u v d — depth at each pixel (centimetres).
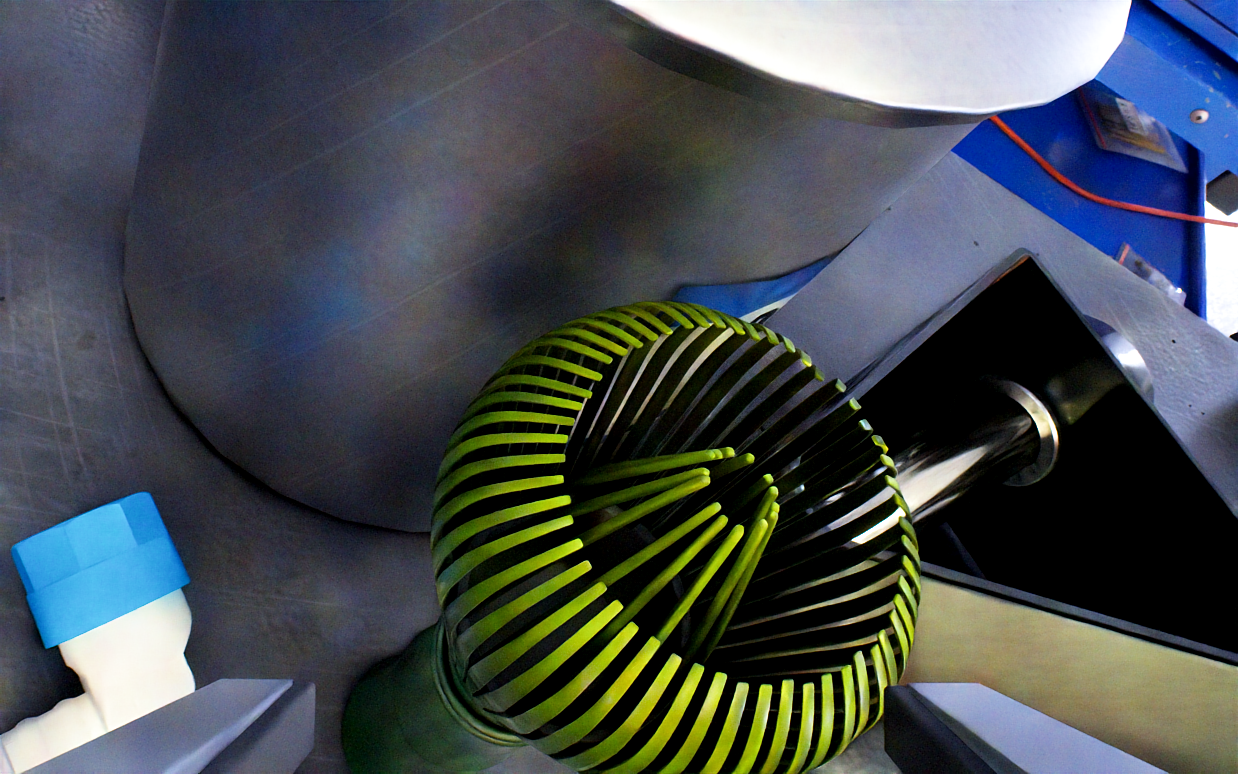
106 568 18.1
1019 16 13.9
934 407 29.3
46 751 17.6
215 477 22.4
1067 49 14.2
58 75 26.0
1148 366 37.8
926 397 29.4
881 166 14.7
